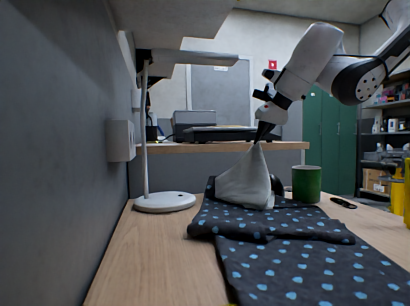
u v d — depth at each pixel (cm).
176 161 83.1
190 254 38.2
